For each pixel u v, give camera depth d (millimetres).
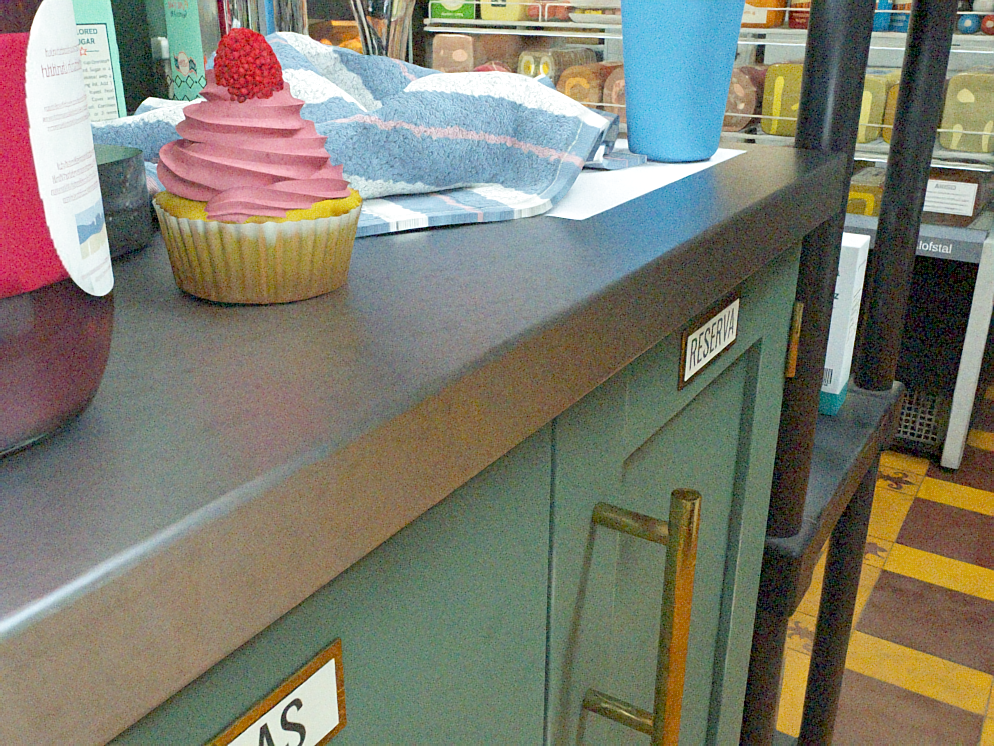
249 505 191
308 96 429
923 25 842
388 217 387
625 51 519
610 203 434
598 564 415
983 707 1354
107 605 166
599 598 424
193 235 285
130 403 228
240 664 229
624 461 438
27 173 180
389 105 397
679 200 442
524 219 405
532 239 374
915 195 893
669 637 393
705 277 396
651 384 425
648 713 420
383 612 278
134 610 172
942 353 1952
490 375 262
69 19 192
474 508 311
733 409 572
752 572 665
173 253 299
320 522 212
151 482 193
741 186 473
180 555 178
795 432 679
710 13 488
